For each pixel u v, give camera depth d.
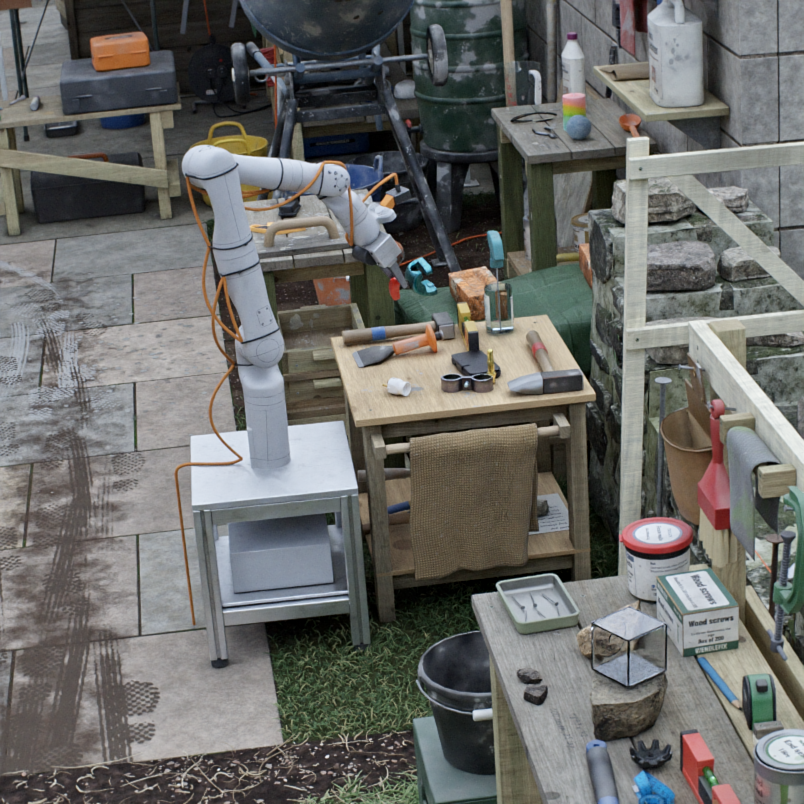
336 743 4.167
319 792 4.017
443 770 3.612
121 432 5.885
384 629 4.635
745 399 2.878
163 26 9.909
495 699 3.282
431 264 7.189
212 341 6.576
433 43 6.287
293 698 4.375
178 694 4.420
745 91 4.908
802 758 2.521
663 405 4.254
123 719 4.331
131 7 9.849
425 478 4.463
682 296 4.628
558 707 2.934
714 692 2.957
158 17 9.885
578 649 3.092
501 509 4.517
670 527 3.234
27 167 7.789
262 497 4.377
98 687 4.465
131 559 5.075
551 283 5.459
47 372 6.400
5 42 11.794
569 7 6.859
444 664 3.684
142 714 4.347
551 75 7.120
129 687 4.457
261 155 8.002
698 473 3.080
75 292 7.159
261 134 9.168
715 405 2.922
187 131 9.325
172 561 5.051
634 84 5.306
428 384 4.632
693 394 3.143
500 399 4.517
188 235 7.732
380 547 4.601
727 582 3.259
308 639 4.625
